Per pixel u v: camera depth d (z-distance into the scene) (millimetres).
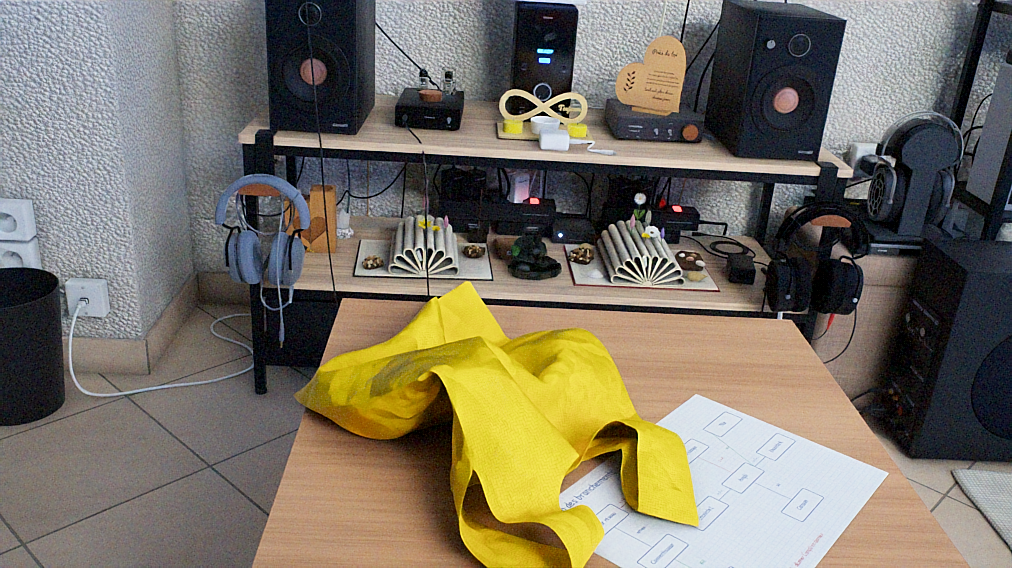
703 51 1974
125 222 1721
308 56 1584
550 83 1767
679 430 927
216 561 1357
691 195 2105
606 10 1934
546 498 758
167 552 1368
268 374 1876
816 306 1693
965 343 1619
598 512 795
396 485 813
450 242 1820
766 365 1074
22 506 1443
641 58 1977
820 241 1716
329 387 855
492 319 1077
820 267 1703
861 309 1799
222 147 2033
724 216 2128
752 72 1601
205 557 1363
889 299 1792
